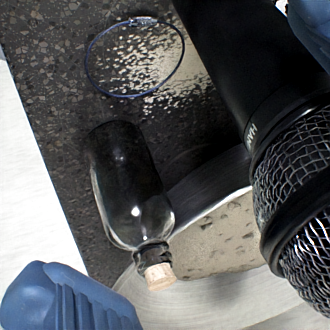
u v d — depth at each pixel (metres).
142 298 0.426
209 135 0.310
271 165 0.102
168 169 0.325
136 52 0.233
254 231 0.384
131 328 0.114
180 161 0.323
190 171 0.337
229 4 0.136
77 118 0.256
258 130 0.116
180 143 0.306
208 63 0.140
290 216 0.093
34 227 0.642
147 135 0.288
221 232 0.373
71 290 0.108
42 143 0.262
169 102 0.271
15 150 0.729
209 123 0.300
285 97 0.111
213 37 0.136
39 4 0.194
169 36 0.232
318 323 0.551
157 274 0.218
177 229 0.266
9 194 0.677
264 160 0.107
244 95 0.121
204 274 0.471
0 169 0.706
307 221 0.090
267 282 0.516
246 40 0.126
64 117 0.252
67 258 0.612
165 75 0.253
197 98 0.277
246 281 0.514
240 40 0.127
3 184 0.688
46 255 0.615
